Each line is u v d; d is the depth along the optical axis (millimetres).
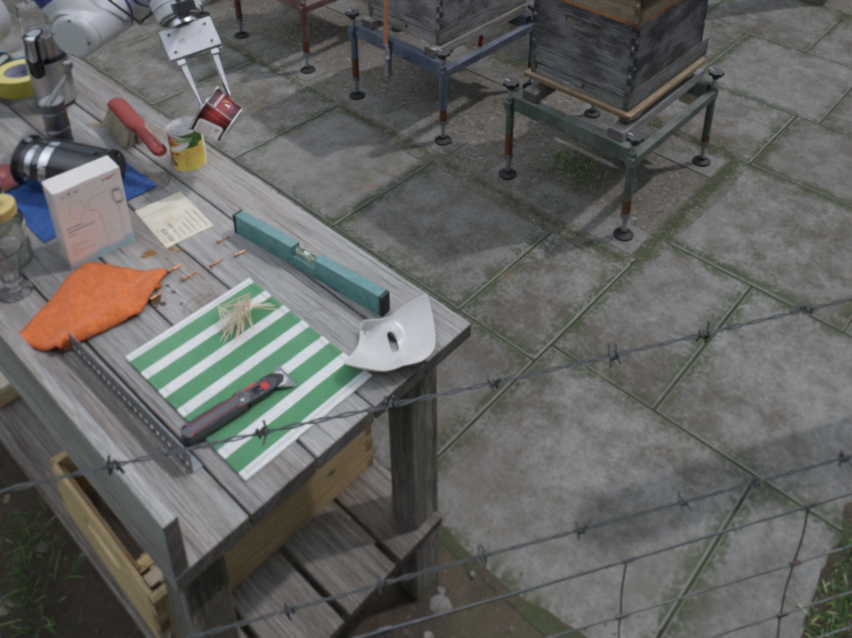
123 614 1816
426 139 3444
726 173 3288
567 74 2925
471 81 3881
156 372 1406
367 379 1405
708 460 2177
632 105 2807
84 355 1416
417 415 1596
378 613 1830
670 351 2495
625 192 2850
